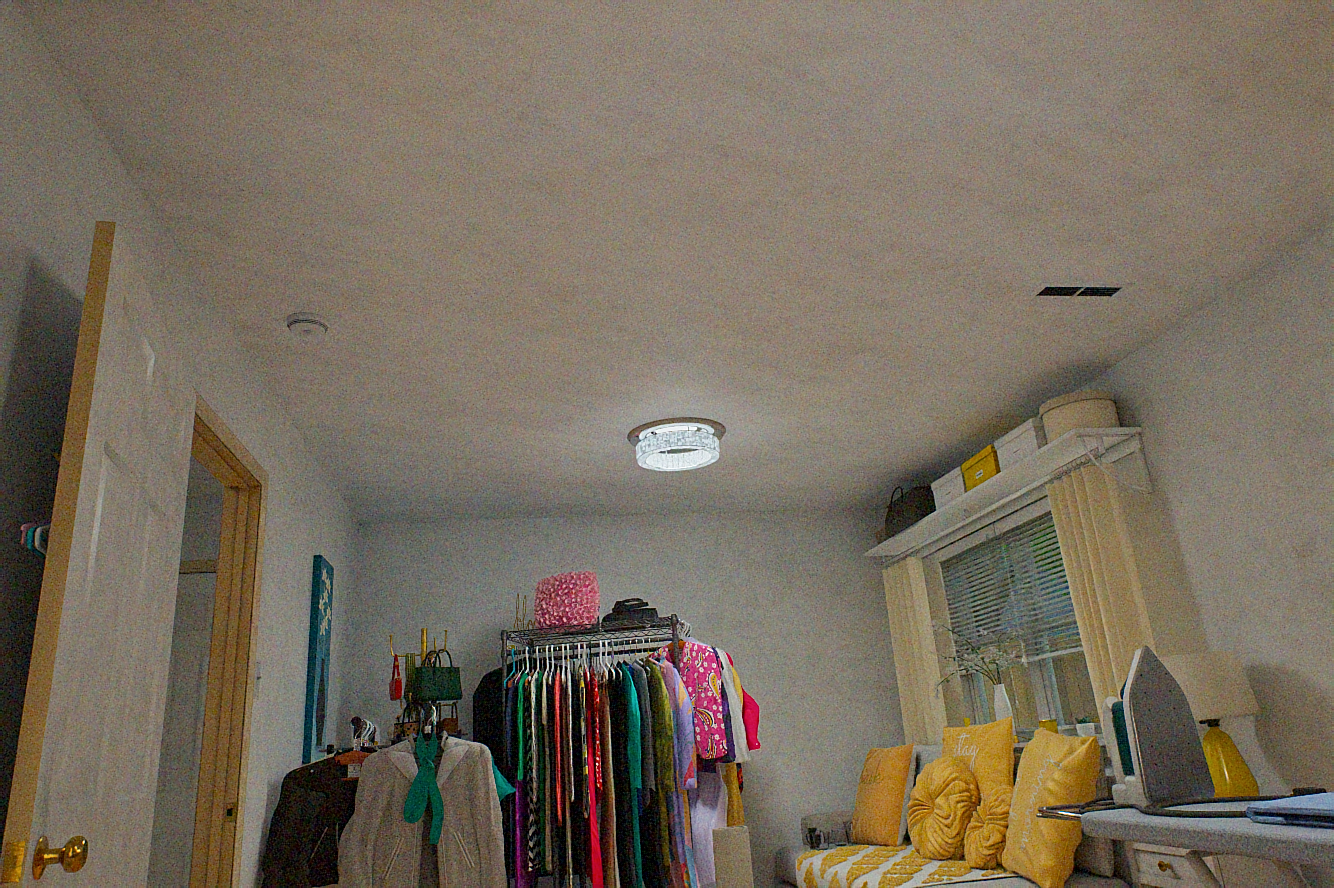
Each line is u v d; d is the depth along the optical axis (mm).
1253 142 2499
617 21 1922
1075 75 2186
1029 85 2208
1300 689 3085
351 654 5288
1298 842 981
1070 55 2119
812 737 5617
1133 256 3066
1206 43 2115
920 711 5450
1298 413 3073
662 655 4682
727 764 4759
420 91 2078
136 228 2320
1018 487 4564
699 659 4624
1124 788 1521
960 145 2414
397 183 2397
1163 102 2307
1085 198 2704
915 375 3946
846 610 5912
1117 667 3643
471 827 3598
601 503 5581
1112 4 1978
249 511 3382
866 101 2220
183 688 4541
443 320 3148
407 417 3990
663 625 5198
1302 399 3057
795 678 5719
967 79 2171
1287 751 3142
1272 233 2986
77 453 1616
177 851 4313
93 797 1763
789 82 2136
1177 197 2736
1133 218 2833
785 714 5637
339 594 4949
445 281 2897
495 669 5208
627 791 4371
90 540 1668
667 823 4316
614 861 4321
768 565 5931
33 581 1794
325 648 4378
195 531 4791
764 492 5608
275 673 3596
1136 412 3860
